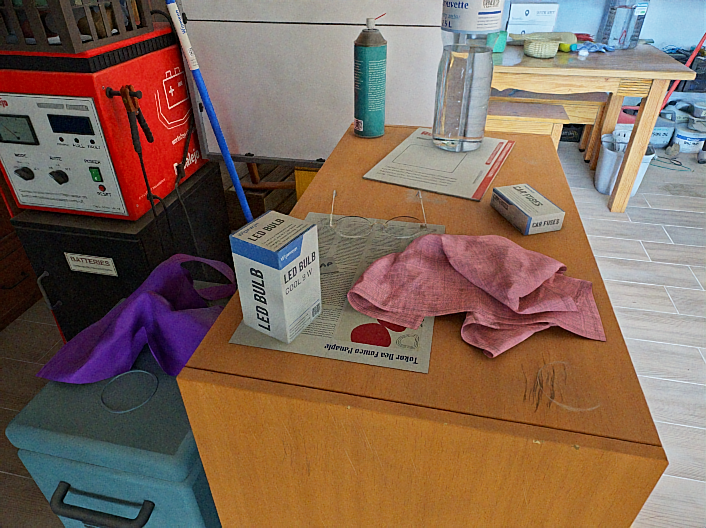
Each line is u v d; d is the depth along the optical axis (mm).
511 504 462
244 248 461
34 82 1099
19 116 1147
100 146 1154
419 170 869
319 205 767
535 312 519
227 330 523
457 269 590
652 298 2066
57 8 958
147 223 1281
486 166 882
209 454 530
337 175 863
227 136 1476
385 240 675
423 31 1197
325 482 511
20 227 1315
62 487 757
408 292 571
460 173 857
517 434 410
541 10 2729
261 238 459
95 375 791
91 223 1283
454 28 824
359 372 471
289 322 490
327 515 548
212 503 789
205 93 1326
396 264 598
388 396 446
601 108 3085
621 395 445
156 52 1267
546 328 518
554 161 910
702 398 1618
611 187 2855
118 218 1272
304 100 1360
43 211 1342
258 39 1291
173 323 778
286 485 532
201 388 466
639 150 2500
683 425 1530
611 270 2241
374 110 988
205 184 1557
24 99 1127
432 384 458
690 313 1982
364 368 475
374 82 956
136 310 811
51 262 1363
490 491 458
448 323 530
